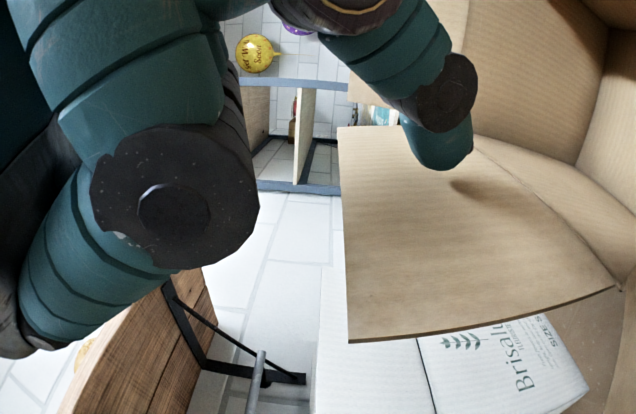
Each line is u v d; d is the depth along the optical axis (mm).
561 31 141
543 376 184
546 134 215
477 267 73
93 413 130
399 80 69
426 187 119
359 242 90
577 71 162
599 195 147
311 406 336
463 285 68
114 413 161
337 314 251
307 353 476
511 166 143
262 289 617
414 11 53
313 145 1821
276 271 681
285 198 1079
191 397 351
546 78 178
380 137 194
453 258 78
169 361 296
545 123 208
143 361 234
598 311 176
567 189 131
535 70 176
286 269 693
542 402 157
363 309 67
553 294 57
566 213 93
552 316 254
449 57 65
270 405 373
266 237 816
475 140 194
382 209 106
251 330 508
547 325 250
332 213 1003
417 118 79
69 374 293
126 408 183
